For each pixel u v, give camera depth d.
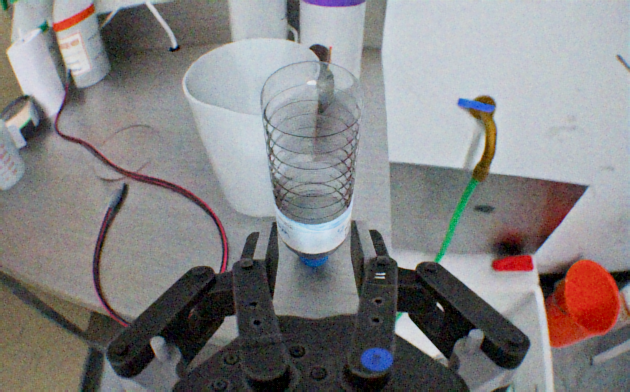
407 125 0.702
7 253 0.284
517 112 0.633
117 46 0.575
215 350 0.775
